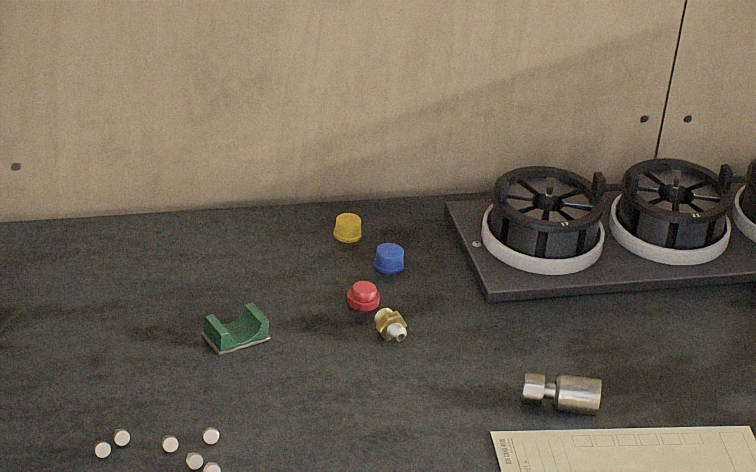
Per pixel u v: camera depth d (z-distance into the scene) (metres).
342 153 1.761
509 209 1.675
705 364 1.615
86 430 1.479
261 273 1.667
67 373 1.533
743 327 1.663
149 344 1.573
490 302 1.661
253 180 1.755
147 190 1.733
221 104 1.701
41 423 1.481
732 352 1.632
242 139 1.727
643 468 1.496
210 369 1.553
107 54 1.646
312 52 1.693
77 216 1.731
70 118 1.673
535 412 1.544
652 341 1.635
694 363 1.615
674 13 1.761
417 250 1.716
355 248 1.710
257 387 1.540
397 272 1.685
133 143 1.702
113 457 1.457
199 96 1.691
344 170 1.772
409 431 1.511
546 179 1.733
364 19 1.687
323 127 1.740
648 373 1.599
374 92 1.732
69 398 1.508
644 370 1.602
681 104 1.822
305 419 1.512
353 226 1.710
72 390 1.517
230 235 1.710
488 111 1.773
